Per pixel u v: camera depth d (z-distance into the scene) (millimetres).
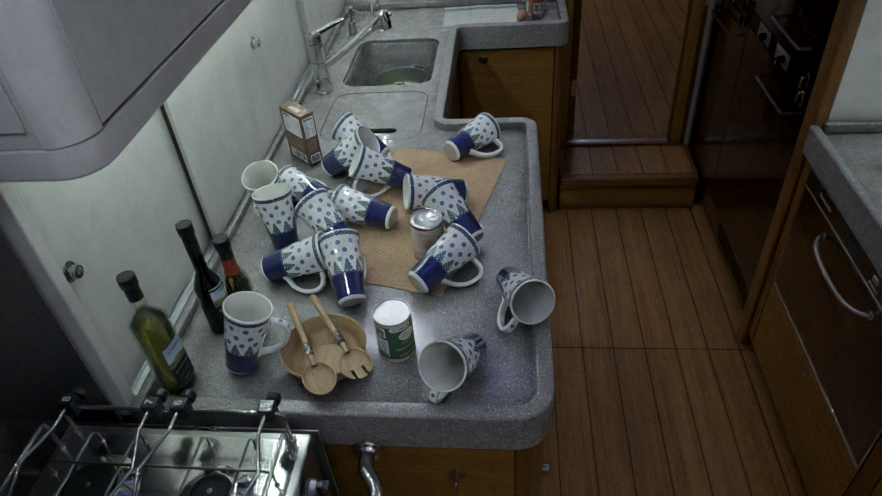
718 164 2742
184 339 1424
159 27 1012
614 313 2637
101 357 1166
